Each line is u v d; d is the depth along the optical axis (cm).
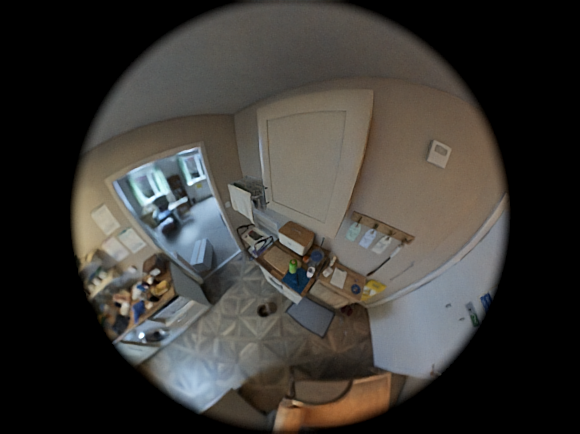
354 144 31.1
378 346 57.6
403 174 41.7
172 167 259.6
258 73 32.0
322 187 49.7
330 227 57.6
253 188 123.5
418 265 50.9
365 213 69.2
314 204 57.8
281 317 115.8
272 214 148.9
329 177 44.9
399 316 56.8
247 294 140.4
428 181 32.5
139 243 54.6
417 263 51.5
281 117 41.8
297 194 61.9
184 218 292.8
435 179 29.0
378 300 92.7
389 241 60.5
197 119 68.9
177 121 54.3
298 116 37.3
